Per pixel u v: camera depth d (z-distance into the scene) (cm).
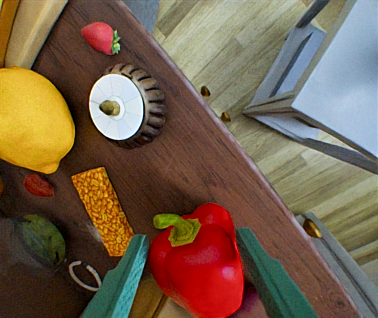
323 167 87.6
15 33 13.2
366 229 91.1
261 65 80.6
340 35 20.4
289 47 63.9
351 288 50.9
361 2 18.5
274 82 69.2
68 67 14.7
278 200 13.7
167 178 15.6
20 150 11.2
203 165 14.3
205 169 14.4
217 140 13.4
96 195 16.7
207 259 9.5
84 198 17.3
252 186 13.8
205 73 88.3
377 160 26.0
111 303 6.6
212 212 12.4
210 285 9.3
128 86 10.5
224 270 9.4
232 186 14.3
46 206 22.0
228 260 9.8
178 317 13.7
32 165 12.8
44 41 14.2
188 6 80.1
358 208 88.9
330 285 14.8
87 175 16.2
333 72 22.0
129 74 10.6
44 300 23.5
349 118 23.2
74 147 17.4
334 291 14.9
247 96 86.7
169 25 85.1
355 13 19.2
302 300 5.9
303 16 54.6
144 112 10.9
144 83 10.7
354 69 21.2
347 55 20.9
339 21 21.8
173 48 88.3
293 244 14.5
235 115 91.2
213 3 77.1
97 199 16.9
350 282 52.5
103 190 16.3
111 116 11.4
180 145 14.3
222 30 80.0
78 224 21.3
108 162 16.8
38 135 11.5
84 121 16.0
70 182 19.2
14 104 10.2
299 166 90.7
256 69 81.8
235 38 79.7
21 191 22.6
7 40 13.4
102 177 16.3
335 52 21.2
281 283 6.8
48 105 11.9
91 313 6.1
